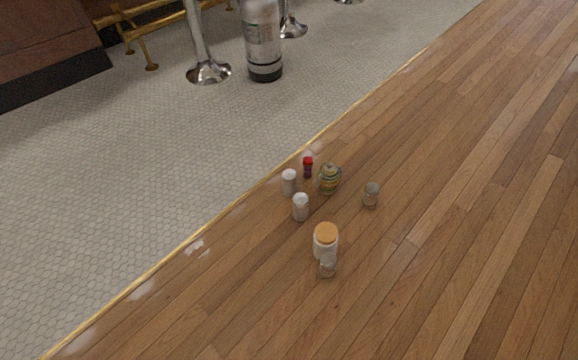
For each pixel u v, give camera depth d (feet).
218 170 4.119
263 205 3.745
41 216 3.732
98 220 3.672
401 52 5.887
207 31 6.657
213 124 4.712
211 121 4.758
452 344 2.745
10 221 3.701
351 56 5.842
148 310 3.000
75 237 3.535
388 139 4.404
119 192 3.931
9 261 3.374
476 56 5.724
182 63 5.857
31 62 4.917
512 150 4.203
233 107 4.961
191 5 4.651
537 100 4.862
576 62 5.487
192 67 5.579
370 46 6.060
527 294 3.004
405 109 4.816
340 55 5.876
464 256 3.263
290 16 6.262
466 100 4.913
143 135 4.601
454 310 2.924
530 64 5.501
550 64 5.480
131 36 5.184
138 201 3.832
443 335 2.792
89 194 3.924
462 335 2.789
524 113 4.676
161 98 5.173
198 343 2.803
